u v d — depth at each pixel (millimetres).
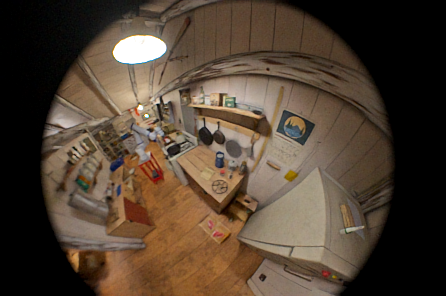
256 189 1082
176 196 1658
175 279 483
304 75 135
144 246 760
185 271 631
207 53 387
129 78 797
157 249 816
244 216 1210
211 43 287
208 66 405
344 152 165
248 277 554
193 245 1000
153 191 1679
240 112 512
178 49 435
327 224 101
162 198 1585
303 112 307
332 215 112
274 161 686
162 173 2090
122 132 2214
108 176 920
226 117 802
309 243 117
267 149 679
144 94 1866
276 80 303
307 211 243
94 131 1002
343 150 168
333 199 154
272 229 443
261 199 1111
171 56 564
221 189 871
